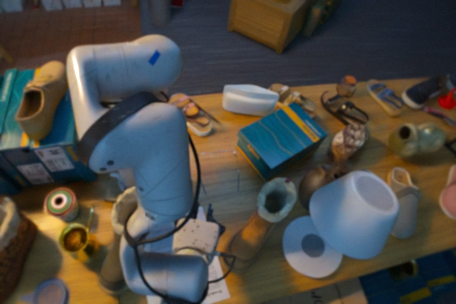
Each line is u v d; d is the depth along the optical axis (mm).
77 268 785
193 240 645
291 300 857
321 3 2636
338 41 2851
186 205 432
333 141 1019
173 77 458
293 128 1001
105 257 756
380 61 2750
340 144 1003
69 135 767
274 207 904
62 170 853
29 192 891
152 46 436
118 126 360
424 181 1061
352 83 1204
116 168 379
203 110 1073
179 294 469
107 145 353
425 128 999
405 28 3162
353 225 579
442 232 950
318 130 1006
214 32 2719
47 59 2340
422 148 1051
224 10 2946
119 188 920
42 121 728
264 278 824
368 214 563
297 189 994
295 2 2390
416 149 1024
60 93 821
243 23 2611
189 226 684
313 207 657
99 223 864
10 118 782
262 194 788
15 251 736
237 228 900
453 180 1024
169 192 408
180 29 2700
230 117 1137
